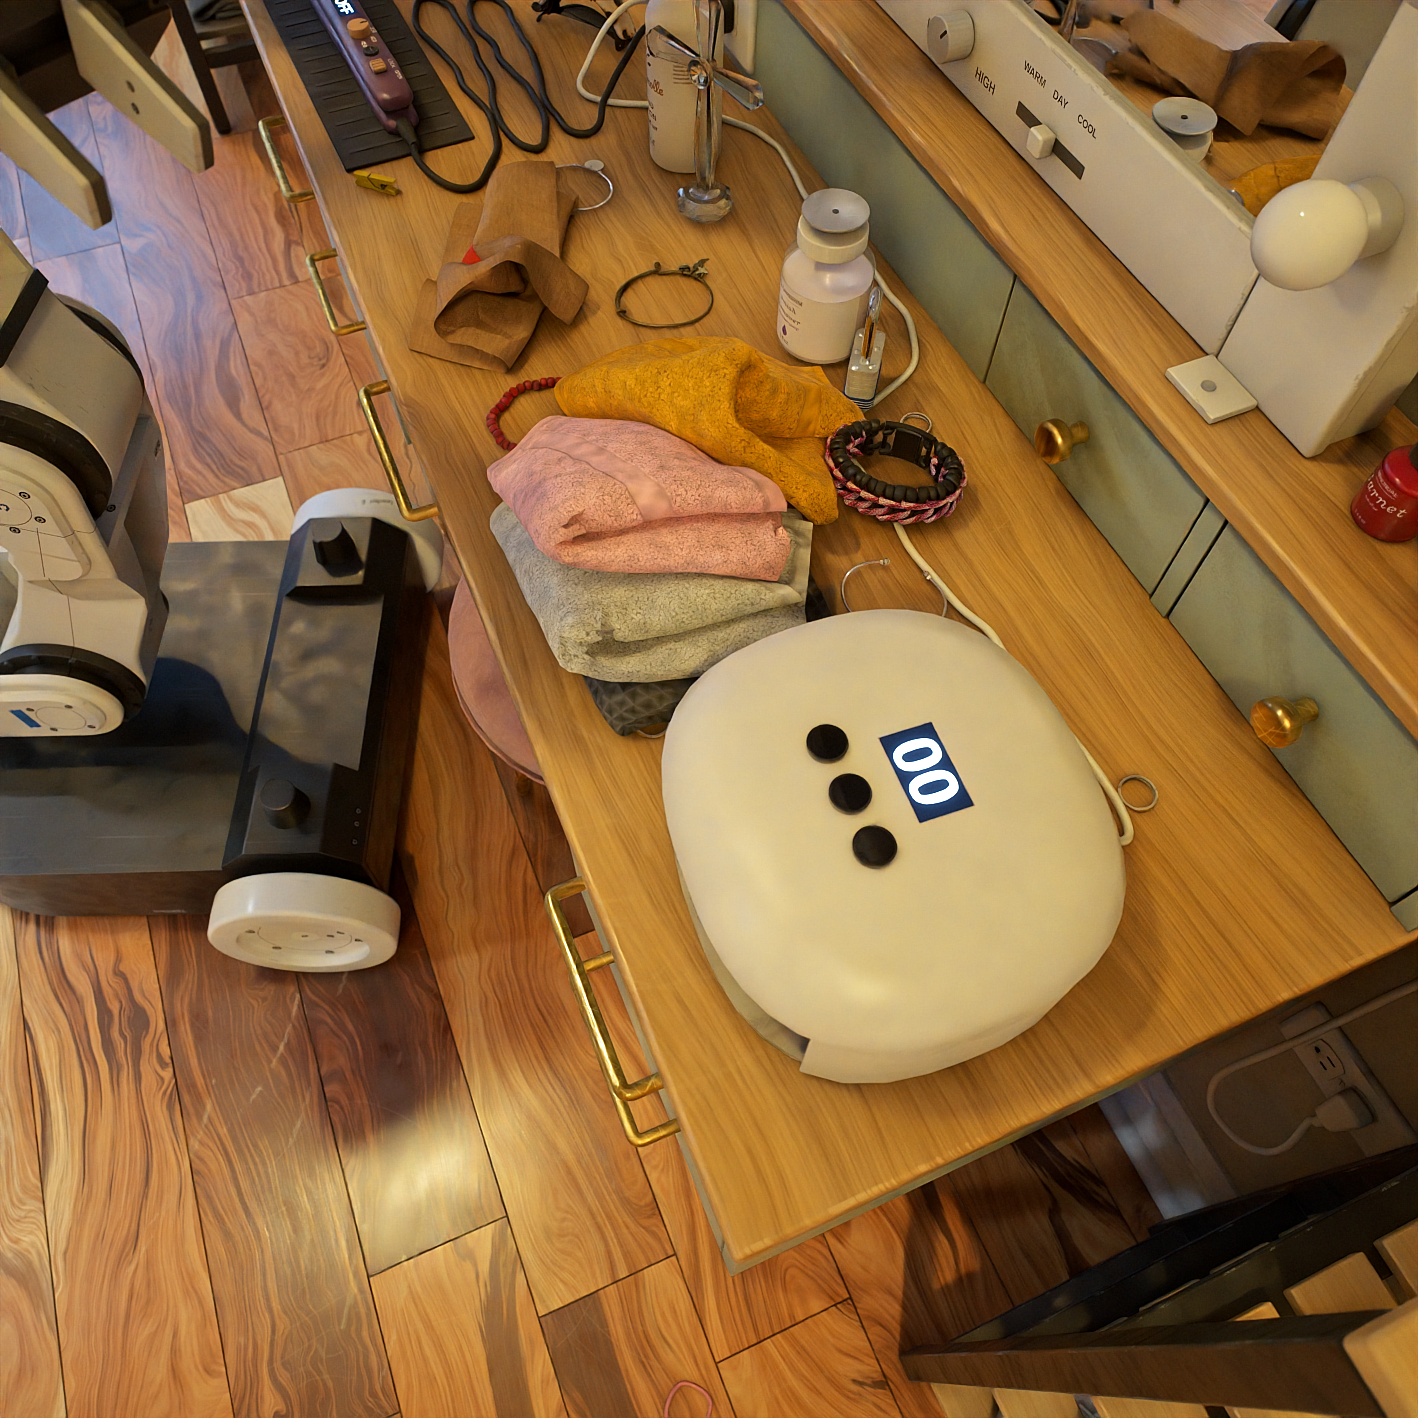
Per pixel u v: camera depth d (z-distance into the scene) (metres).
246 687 1.310
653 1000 0.530
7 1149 1.205
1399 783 0.521
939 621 0.539
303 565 1.350
